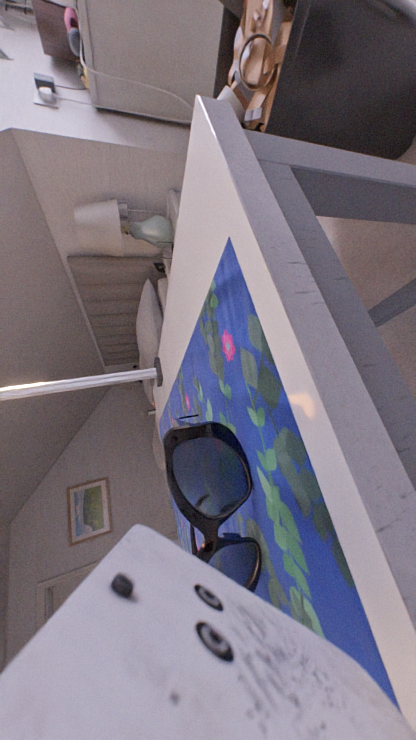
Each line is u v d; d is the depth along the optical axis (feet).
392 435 0.392
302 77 1.611
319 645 0.221
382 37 1.605
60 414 8.025
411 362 2.526
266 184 0.523
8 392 1.656
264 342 0.456
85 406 9.822
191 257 0.814
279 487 0.476
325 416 0.339
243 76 2.030
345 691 0.173
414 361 2.498
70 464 9.894
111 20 2.717
